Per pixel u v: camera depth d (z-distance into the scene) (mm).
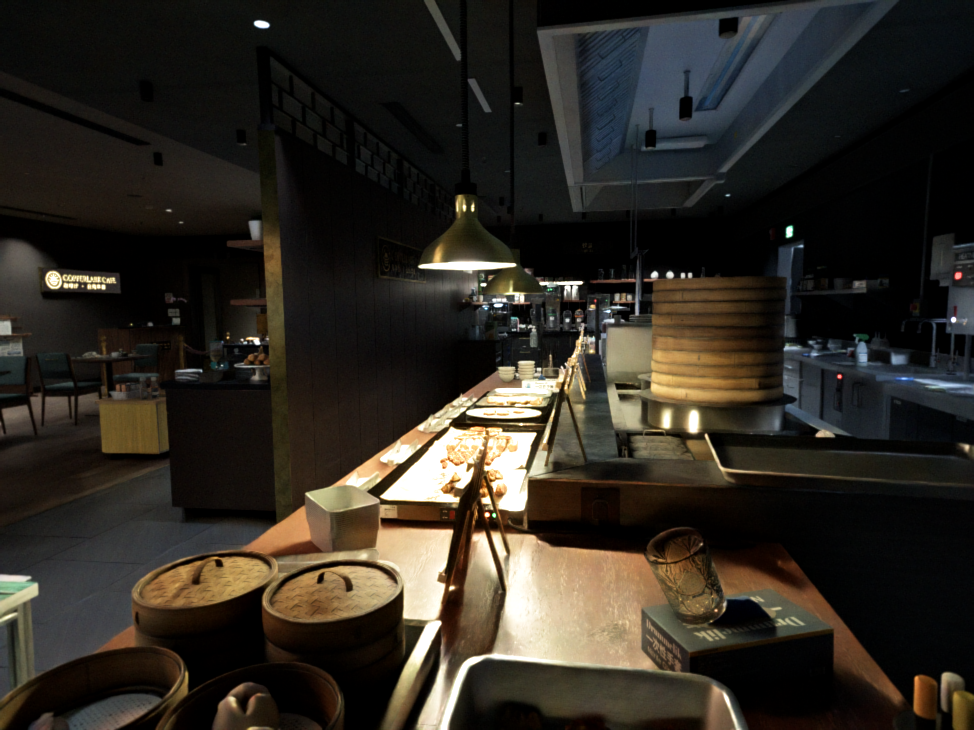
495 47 3586
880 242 5401
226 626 780
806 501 1295
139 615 777
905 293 4972
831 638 851
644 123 3972
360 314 4911
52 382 10633
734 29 2140
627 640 938
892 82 4335
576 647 920
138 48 3594
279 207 3648
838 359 5183
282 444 3771
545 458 1564
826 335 6589
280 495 3807
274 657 742
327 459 4311
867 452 1586
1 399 6453
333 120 4500
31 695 685
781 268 8272
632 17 2018
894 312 5144
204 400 3836
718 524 1331
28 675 1412
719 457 1549
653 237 11013
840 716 771
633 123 3967
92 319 11444
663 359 2512
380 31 3368
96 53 3671
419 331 6587
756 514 1315
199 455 3879
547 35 2108
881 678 848
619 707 748
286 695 703
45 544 3646
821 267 6423
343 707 631
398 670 793
